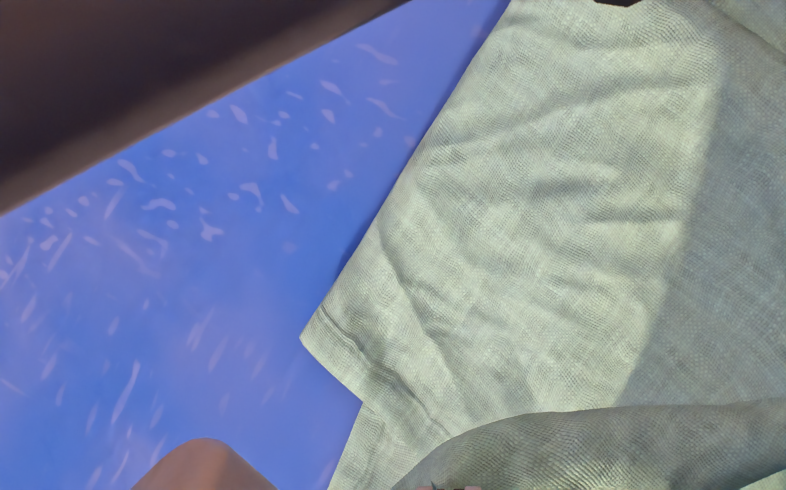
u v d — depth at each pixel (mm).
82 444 451
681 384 321
